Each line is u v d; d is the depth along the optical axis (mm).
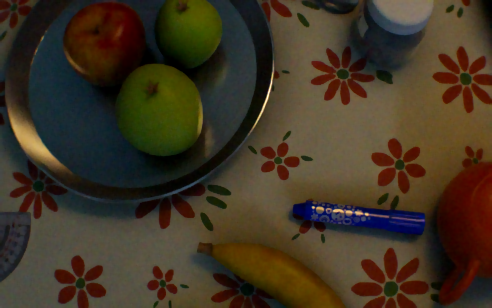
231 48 472
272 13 482
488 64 463
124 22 412
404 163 442
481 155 441
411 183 437
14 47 459
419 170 440
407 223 412
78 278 426
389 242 426
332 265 423
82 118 460
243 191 441
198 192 442
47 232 437
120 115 397
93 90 467
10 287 425
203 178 420
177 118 391
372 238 427
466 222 370
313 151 447
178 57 432
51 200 444
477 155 441
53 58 477
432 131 448
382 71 464
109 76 424
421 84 460
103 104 463
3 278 427
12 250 434
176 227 435
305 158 446
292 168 444
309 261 424
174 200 441
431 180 437
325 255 425
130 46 419
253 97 458
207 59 470
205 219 436
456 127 448
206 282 423
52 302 421
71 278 426
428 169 440
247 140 452
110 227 437
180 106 390
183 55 430
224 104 459
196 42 421
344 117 454
